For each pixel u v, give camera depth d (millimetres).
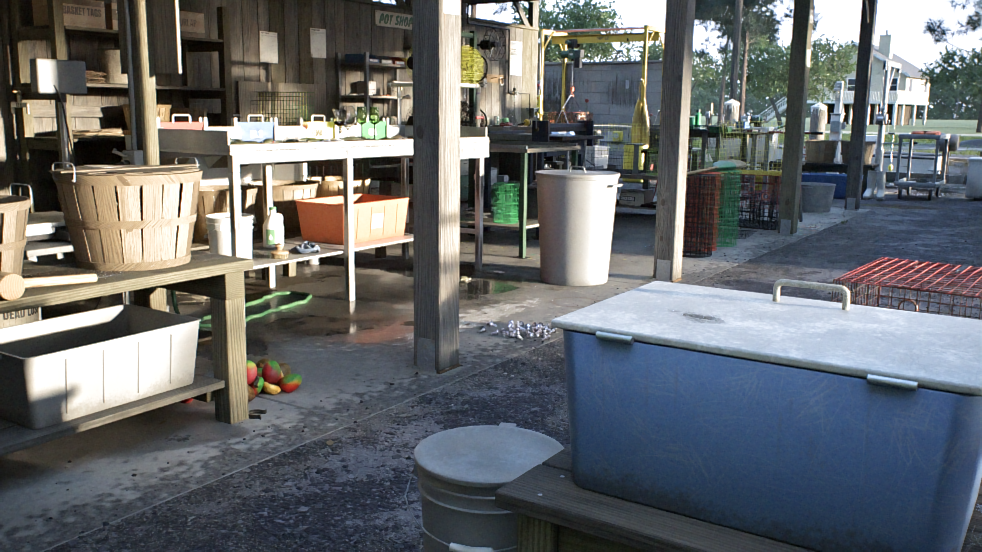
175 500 2475
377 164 9374
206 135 4293
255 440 2929
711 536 1333
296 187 5763
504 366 3814
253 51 8191
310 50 8779
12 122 6433
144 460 2752
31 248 4242
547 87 17455
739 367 1293
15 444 2459
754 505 1326
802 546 1300
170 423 3076
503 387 3524
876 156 14246
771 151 14669
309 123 5620
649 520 1382
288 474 2661
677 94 5546
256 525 2333
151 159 4310
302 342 4163
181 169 2904
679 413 1362
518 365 3831
